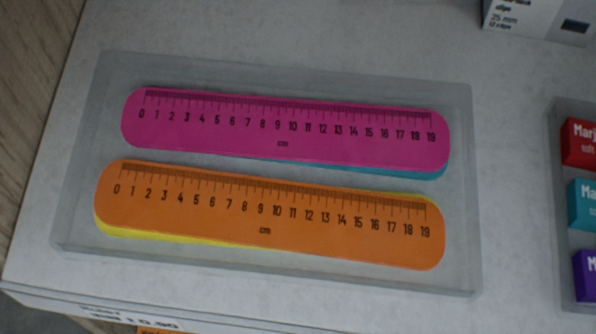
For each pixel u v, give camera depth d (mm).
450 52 349
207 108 320
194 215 293
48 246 299
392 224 290
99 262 295
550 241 297
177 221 292
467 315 282
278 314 283
